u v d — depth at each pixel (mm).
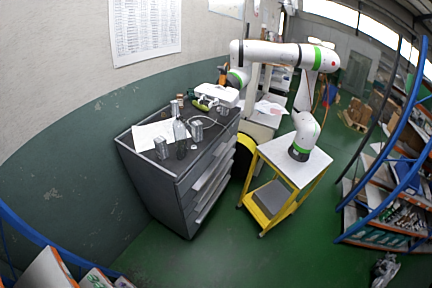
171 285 850
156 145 608
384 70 6691
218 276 940
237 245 1162
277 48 571
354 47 4692
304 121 800
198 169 729
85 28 387
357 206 1204
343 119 3231
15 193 259
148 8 587
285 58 584
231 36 1479
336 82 5986
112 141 733
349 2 5644
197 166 707
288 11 5028
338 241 998
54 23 260
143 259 995
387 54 5723
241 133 1427
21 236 242
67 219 530
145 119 870
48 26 244
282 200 1186
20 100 254
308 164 855
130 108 776
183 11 796
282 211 872
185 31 899
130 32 580
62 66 376
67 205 531
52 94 379
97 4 369
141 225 1178
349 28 6980
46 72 323
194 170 692
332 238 1096
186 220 824
